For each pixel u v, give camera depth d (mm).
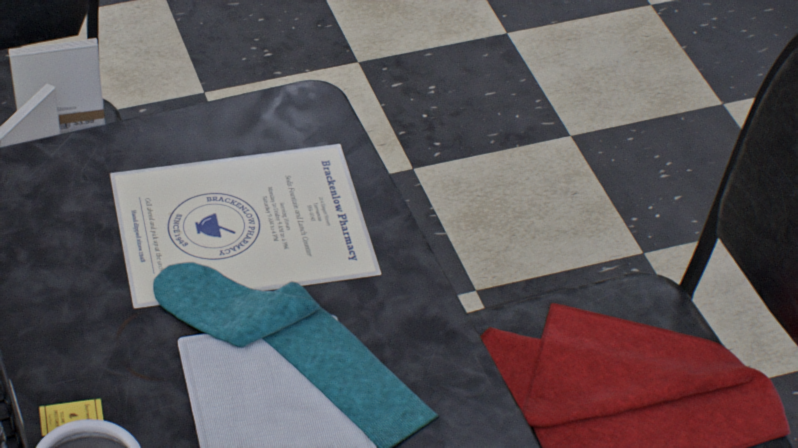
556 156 3200
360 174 2112
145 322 1947
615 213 3095
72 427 1639
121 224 2054
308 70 3380
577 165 3183
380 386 1870
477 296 2958
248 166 2121
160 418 1851
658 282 2357
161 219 2059
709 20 3474
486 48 3420
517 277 2988
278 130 2169
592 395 2211
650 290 2346
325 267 2001
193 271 1991
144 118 2188
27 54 2451
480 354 1909
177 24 3484
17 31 2596
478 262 3014
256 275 1993
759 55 3396
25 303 1969
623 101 3306
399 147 3222
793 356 2857
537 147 3218
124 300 1971
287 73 3374
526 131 3249
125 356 1912
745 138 2245
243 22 3486
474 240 3052
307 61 3399
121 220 2059
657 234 3057
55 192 2095
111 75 3376
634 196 3125
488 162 3191
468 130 3253
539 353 2260
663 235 3055
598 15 3489
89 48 2462
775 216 2191
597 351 2260
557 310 2319
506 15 3492
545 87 3337
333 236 2036
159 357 1911
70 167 2126
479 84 3345
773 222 2196
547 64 3384
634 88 3332
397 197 2083
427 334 1930
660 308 2323
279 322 1913
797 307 2167
